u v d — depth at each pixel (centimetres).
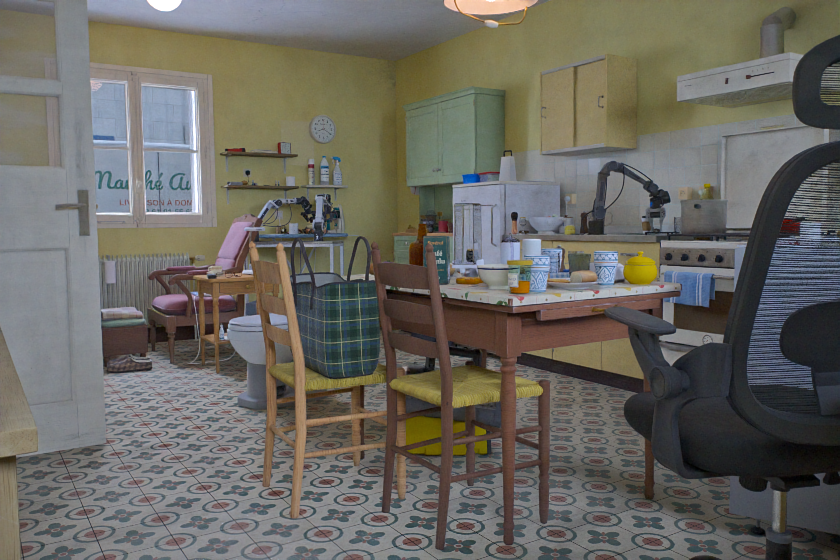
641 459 286.1
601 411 359.0
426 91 651.3
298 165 646.5
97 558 206.0
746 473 132.2
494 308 205.3
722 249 337.9
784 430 125.7
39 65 531.7
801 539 213.0
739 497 216.1
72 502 248.2
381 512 236.5
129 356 482.9
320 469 278.7
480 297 208.7
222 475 273.3
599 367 410.5
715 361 129.3
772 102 375.4
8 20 519.5
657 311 238.9
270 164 632.3
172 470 279.6
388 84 691.8
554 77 472.6
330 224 666.9
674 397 133.5
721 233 354.8
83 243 303.6
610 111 437.5
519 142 546.6
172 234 590.3
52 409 300.8
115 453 301.4
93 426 309.8
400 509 238.8
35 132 532.8
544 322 214.0
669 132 430.9
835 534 216.1
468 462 258.0
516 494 250.8
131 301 567.5
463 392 214.8
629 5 451.6
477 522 227.8
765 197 119.9
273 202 594.1
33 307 295.6
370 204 688.5
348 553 207.3
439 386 223.6
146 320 574.0
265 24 563.3
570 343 220.3
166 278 580.7
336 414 359.1
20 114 526.9
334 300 231.0
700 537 215.1
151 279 543.7
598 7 473.3
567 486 257.8
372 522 228.7
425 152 604.5
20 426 64.4
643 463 281.3
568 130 464.1
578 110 458.4
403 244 615.3
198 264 603.1
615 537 215.8
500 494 251.0
